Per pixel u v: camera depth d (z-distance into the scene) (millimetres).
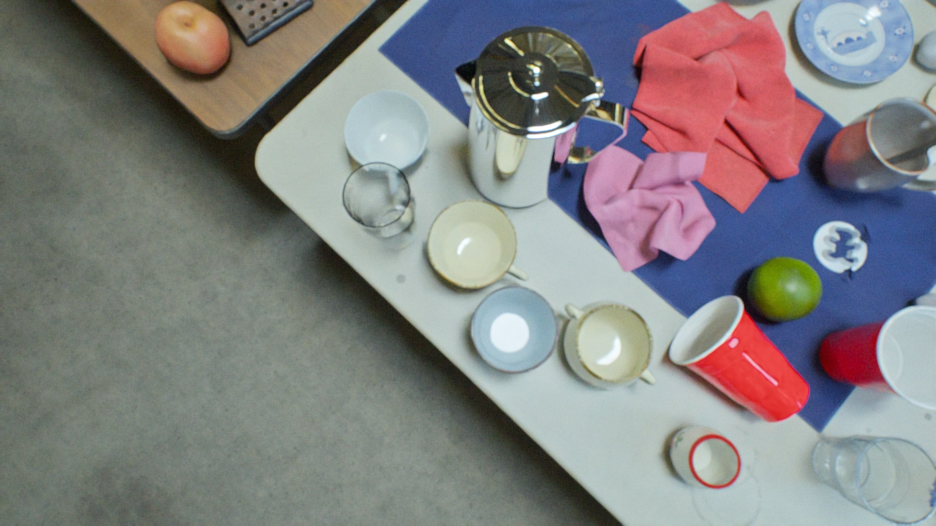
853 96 671
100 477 1295
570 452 594
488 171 563
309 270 1387
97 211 1422
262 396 1327
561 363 612
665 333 618
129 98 1483
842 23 685
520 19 695
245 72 685
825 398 602
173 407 1324
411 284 631
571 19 694
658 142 657
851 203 644
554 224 644
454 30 693
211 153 1450
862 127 559
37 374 1342
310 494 1283
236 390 1331
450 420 1312
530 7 698
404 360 1341
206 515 1276
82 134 1464
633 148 660
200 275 1387
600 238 639
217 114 675
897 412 599
